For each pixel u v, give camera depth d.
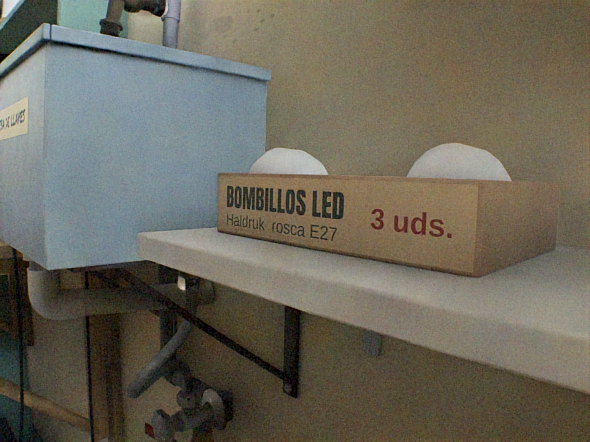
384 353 0.442
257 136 0.458
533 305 0.159
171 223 0.398
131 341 0.864
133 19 0.817
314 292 0.205
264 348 0.573
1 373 1.483
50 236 0.326
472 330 0.152
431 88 0.396
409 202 0.228
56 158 0.325
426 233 0.221
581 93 0.308
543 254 0.276
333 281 0.198
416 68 0.406
